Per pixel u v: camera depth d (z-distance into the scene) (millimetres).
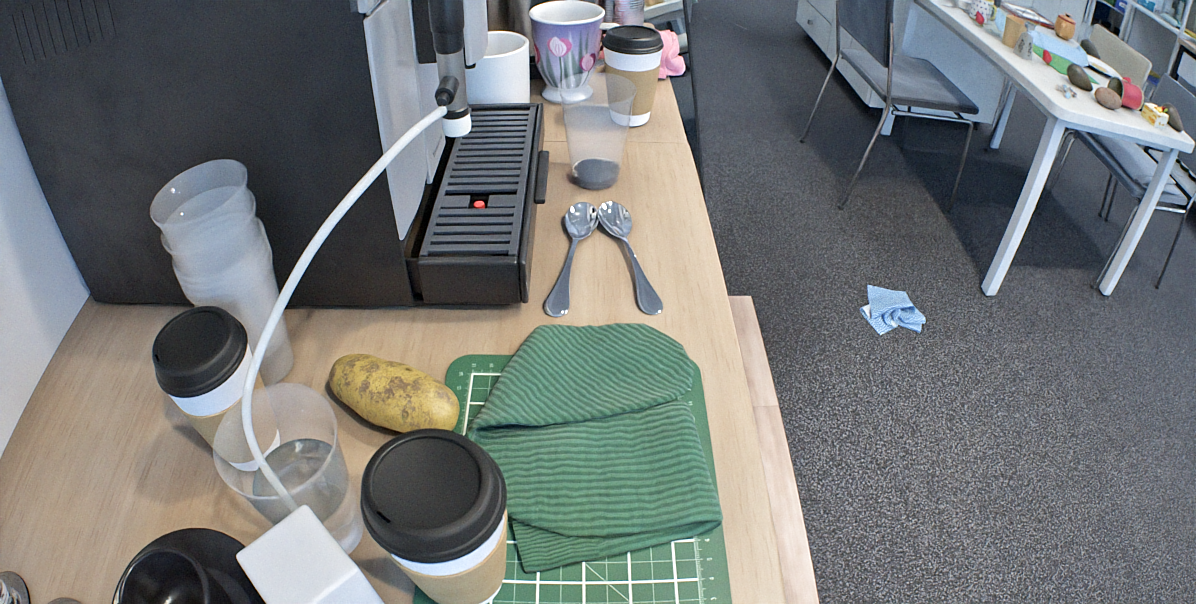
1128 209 2388
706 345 471
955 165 2519
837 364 1666
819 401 1574
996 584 1145
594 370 442
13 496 322
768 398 1584
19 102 333
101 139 367
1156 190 1545
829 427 1512
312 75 355
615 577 335
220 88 354
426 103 490
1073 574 1122
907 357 1682
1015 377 1612
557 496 363
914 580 1185
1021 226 1669
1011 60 1575
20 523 307
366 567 334
